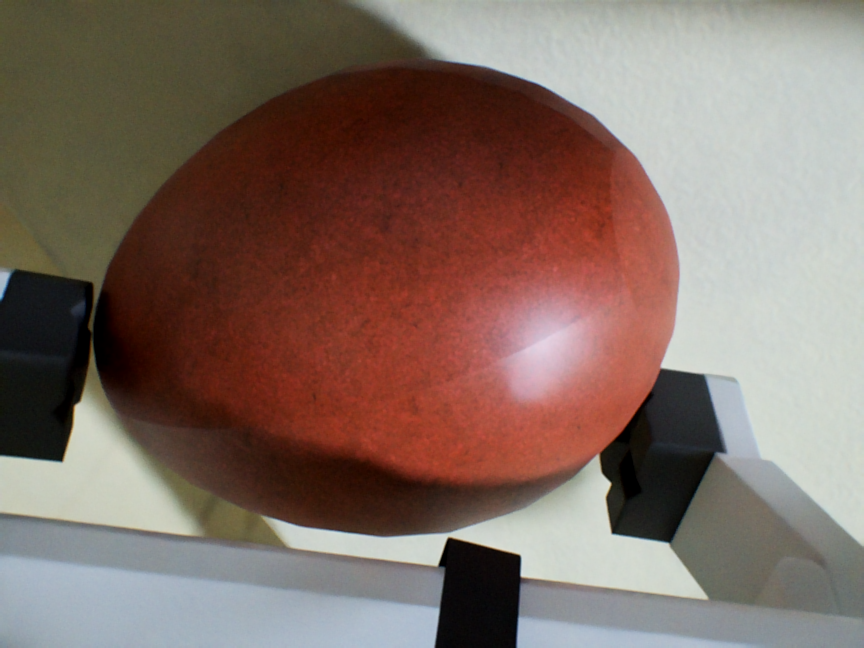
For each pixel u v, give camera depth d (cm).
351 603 12.0
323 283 13.6
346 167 13.8
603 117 18.0
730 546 16.1
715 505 16.2
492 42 17.7
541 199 13.8
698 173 18.1
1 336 15.0
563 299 13.7
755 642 12.6
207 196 14.7
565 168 14.0
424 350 13.5
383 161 13.8
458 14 17.6
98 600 11.4
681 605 12.9
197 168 15.3
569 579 21.9
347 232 13.6
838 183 17.8
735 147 17.8
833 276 18.5
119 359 15.7
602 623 12.4
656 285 14.5
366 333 13.5
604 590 12.9
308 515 15.3
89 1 18.5
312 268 13.6
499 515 15.5
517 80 15.1
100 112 19.3
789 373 19.3
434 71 14.9
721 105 17.6
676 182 18.2
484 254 13.5
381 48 18.1
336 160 13.9
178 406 15.0
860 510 20.2
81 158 19.7
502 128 14.1
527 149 14.0
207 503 29.9
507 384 13.7
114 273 16.0
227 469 15.1
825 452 19.8
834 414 19.5
